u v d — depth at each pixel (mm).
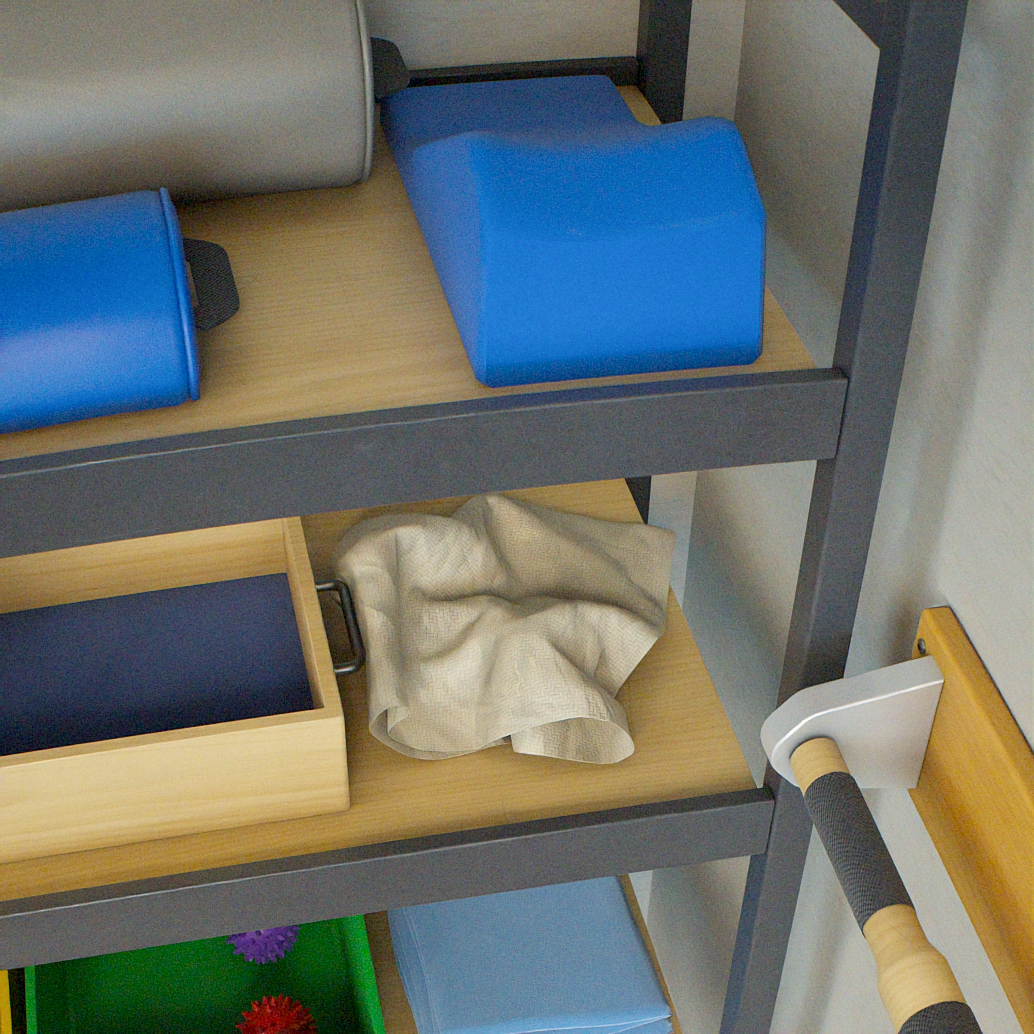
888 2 768
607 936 1490
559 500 1385
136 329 875
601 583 1298
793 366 949
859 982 1298
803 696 1017
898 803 1166
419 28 1130
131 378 886
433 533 1239
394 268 1004
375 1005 1358
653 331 922
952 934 1111
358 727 1217
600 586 1298
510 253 872
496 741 1207
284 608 1280
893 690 1009
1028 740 959
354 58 963
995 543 956
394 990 1532
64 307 865
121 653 1246
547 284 889
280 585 1297
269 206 1051
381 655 1159
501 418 885
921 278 982
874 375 911
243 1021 1502
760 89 1170
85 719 1203
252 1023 1427
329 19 954
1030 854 935
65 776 1085
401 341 953
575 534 1336
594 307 904
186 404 910
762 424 923
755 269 908
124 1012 1503
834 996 1359
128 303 871
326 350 945
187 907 1113
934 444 1011
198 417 903
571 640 1202
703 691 1251
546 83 1118
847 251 1081
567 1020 1434
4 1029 1332
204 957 1543
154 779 1105
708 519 1480
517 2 1130
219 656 1246
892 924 932
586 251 880
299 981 1530
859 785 1063
